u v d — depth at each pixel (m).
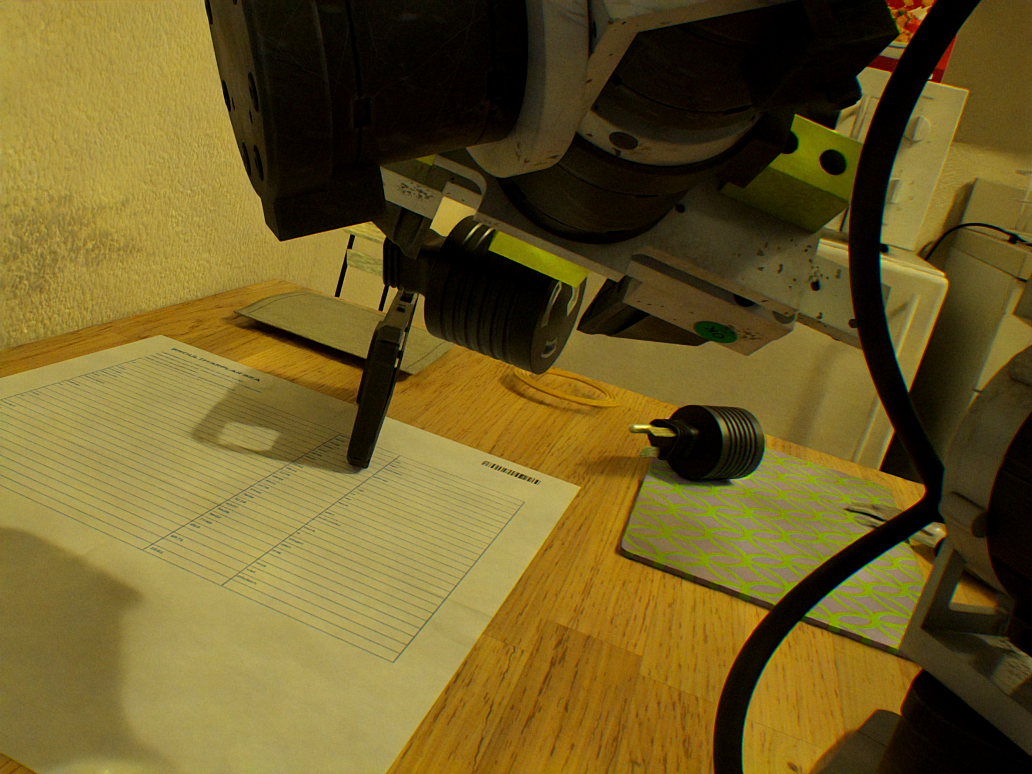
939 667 0.320
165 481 0.528
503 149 0.220
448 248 0.396
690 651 0.478
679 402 1.754
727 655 0.482
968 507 0.299
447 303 0.396
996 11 2.032
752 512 0.673
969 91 2.071
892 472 1.985
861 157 0.250
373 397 0.581
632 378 1.778
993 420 0.297
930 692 0.313
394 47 0.190
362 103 0.197
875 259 0.264
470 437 0.702
